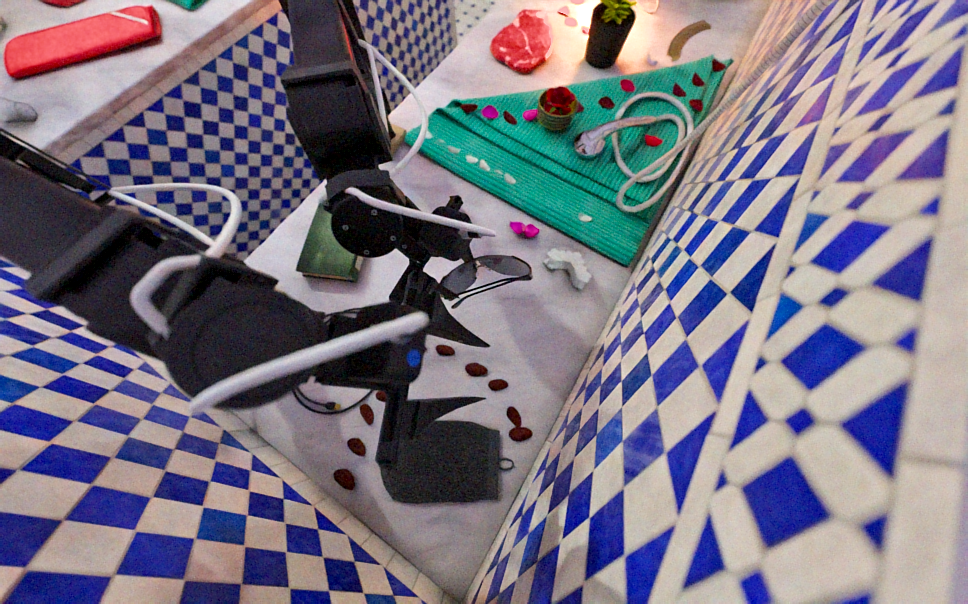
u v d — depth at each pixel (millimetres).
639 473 227
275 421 567
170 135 984
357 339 125
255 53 1066
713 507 151
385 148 294
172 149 1006
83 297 164
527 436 554
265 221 1416
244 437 526
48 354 418
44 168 264
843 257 161
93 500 286
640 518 197
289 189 1438
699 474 171
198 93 991
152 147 963
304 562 370
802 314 166
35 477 274
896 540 88
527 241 694
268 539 368
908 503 90
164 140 979
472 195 735
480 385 589
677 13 964
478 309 640
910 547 85
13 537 229
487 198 732
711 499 154
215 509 360
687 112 771
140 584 250
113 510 289
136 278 171
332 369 220
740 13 965
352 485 527
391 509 522
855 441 111
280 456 542
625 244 669
